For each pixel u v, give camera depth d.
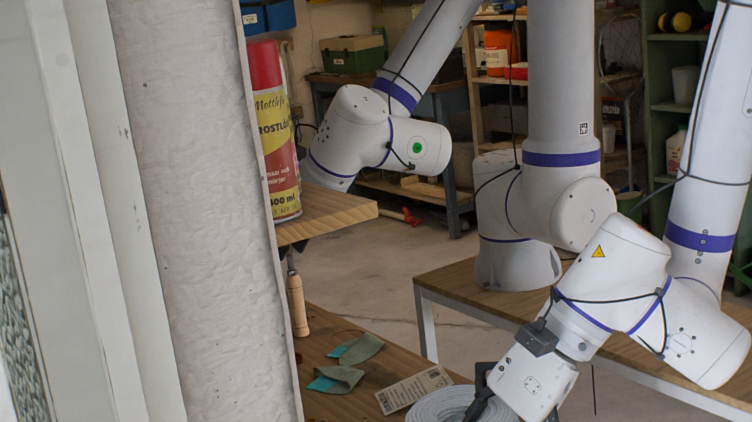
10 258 0.839
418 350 3.808
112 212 0.817
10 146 0.762
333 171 1.678
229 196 0.905
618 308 1.266
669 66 4.102
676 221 1.365
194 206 0.886
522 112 4.771
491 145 4.994
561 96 1.844
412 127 1.712
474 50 4.932
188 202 0.882
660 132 4.137
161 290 0.853
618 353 1.715
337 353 1.795
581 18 1.816
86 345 0.822
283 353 0.966
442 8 1.863
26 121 0.765
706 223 1.336
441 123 4.980
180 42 0.855
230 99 0.891
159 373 0.864
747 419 1.498
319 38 6.093
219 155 0.892
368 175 5.892
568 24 1.812
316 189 1.187
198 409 0.922
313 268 4.972
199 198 0.888
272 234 0.943
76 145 0.776
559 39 1.820
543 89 1.856
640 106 4.564
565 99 1.844
